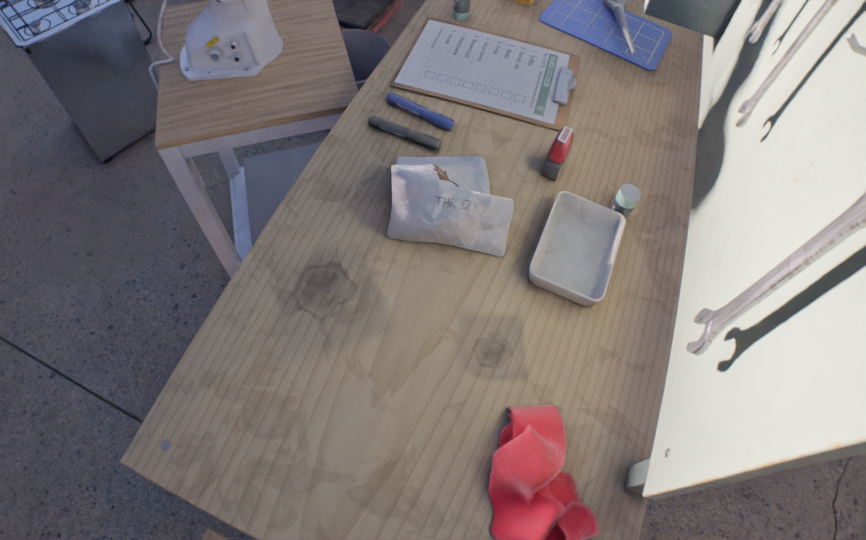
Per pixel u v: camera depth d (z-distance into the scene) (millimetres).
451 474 578
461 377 638
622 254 740
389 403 618
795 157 401
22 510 1200
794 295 339
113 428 1329
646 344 669
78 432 1315
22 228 1645
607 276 683
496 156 823
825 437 256
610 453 595
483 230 695
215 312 666
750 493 1305
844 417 247
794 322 328
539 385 636
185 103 943
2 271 1556
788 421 295
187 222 1685
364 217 752
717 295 481
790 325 332
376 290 694
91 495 1234
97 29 1461
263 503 551
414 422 607
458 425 608
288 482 564
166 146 899
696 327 507
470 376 639
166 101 945
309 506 552
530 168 814
